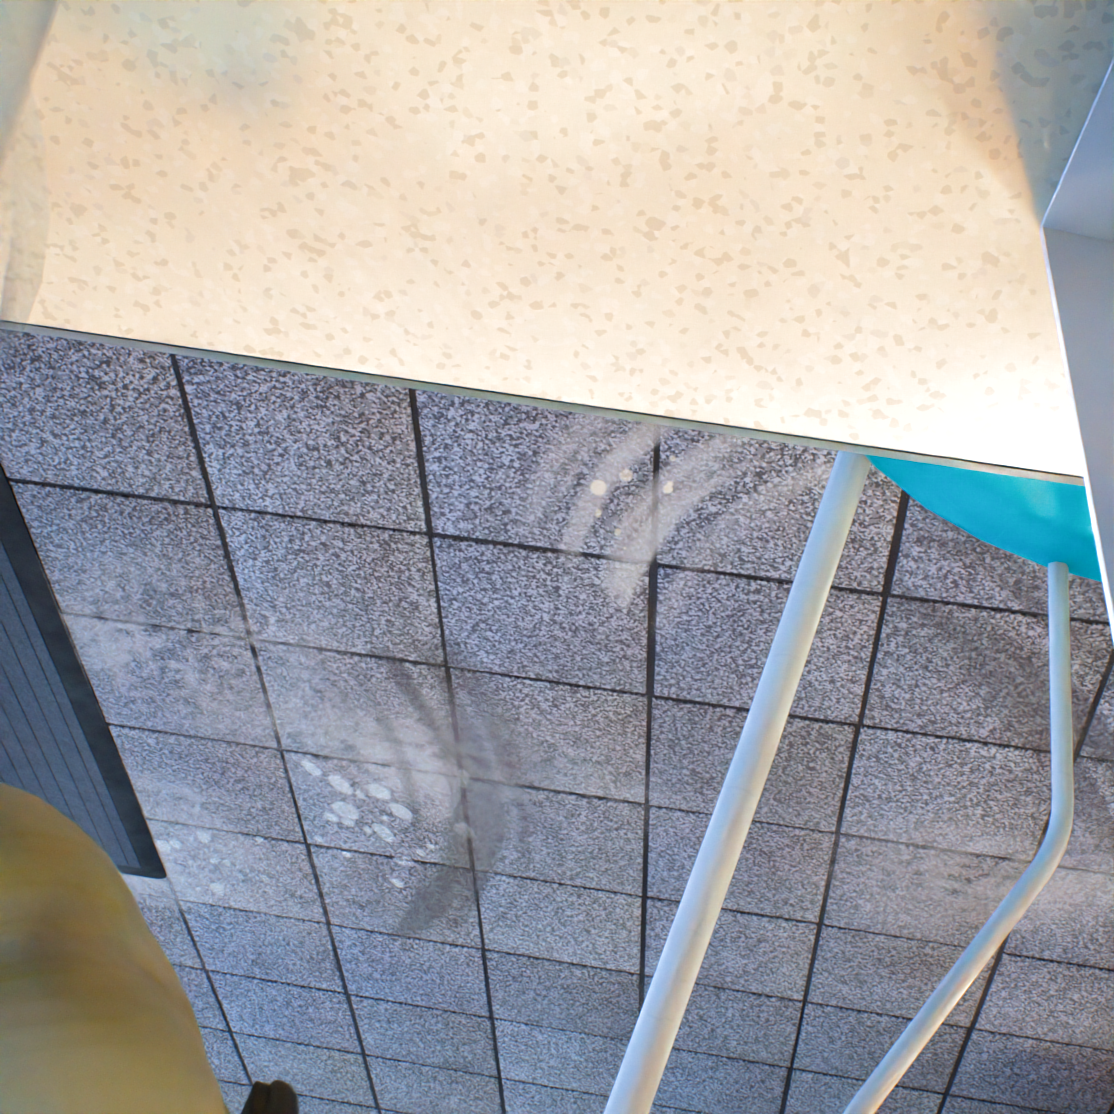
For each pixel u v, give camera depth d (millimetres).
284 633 1742
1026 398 291
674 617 1603
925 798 1760
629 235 279
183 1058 102
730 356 296
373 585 1651
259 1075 2709
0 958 98
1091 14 234
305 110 272
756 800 683
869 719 1671
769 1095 2407
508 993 2306
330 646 1745
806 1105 2410
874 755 1717
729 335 292
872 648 1588
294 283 301
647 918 2070
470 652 1708
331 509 1573
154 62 270
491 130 268
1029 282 272
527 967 2234
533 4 249
